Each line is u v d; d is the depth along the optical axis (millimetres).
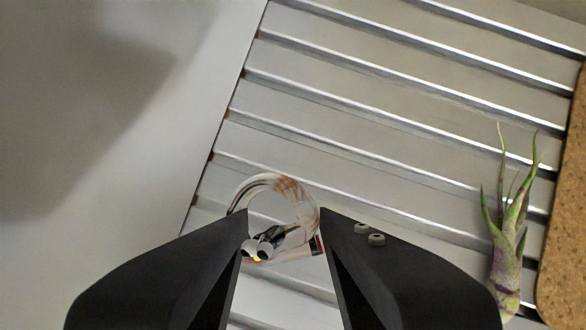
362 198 279
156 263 87
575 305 268
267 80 304
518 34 309
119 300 70
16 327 113
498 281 256
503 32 313
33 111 92
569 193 281
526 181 263
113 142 135
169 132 186
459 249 275
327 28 300
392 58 298
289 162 281
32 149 96
